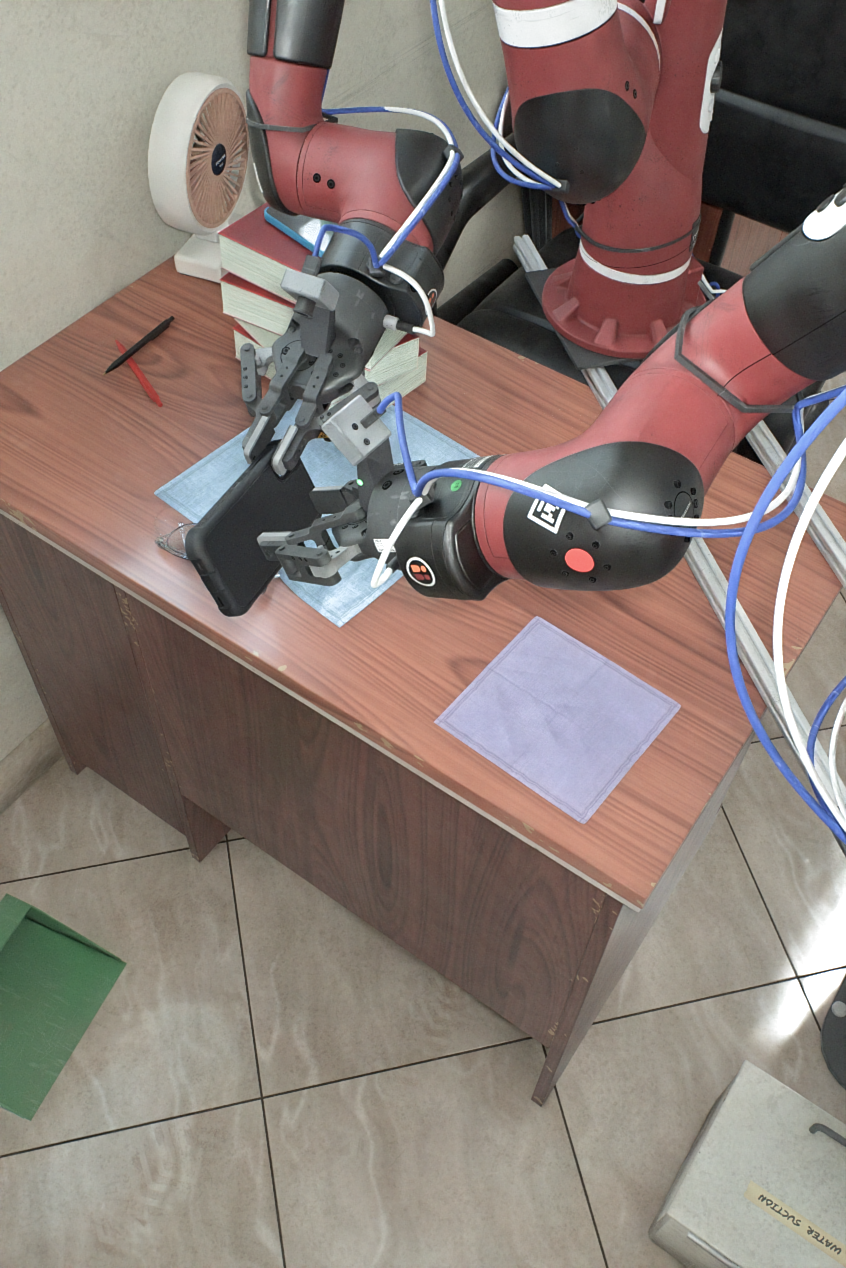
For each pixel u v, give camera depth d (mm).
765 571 1207
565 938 1168
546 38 970
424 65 1837
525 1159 1534
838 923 1757
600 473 663
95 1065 1594
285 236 1248
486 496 716
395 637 1138
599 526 648
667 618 1164
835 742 732
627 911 1135
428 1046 1623
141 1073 1589
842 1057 1618
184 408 1341
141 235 1485
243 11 1446
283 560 832
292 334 963
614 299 1360
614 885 990
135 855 1794
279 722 1241
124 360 1370
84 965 1679
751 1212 1358
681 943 1730
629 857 995
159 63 1371
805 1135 1414
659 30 1146
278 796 1391
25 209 1308
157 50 1359
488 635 1143
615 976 1553
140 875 1773
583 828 1011
